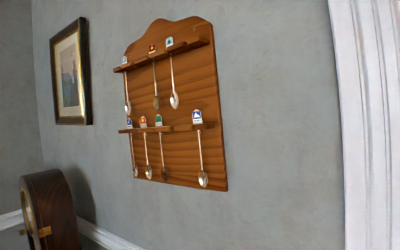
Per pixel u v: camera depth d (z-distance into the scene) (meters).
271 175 0.343
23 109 0.928
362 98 0.255
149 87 0.472
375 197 0.249
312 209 0.309
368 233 0.260
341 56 0.257
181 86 0.420
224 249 0.406
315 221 0.307
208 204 0.419
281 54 0.319
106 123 0.607
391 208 0.243
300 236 0.321
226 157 0.388
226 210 0.397
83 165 0.720
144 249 0.556
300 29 0.300
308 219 0.313
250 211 0.369
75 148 0.746
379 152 0.244
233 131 0.376
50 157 0.918
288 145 0.324
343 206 0.285
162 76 0.447
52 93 0.844
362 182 0.255
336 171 0.288
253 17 0.338
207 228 0.426
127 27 0.522
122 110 0.556
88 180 0.708
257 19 0.335
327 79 0.286
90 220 0.733
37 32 0.922
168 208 0.486
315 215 0.307
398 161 0.236
